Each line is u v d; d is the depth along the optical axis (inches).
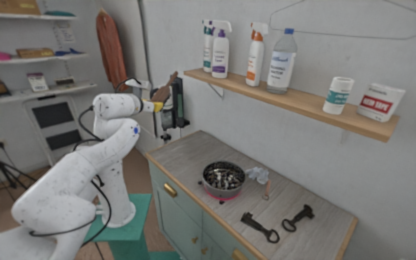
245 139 43.40
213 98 46.39
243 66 37.36
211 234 34.12
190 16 42.83
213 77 35.99
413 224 26.46
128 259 33.73
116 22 66.18
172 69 54.36
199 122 53.62
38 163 83.69
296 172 36.76
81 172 18.52
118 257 33.21
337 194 32.46
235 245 29.50
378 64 23.52
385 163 26.31
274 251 25.85
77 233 16.10
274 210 31.42
